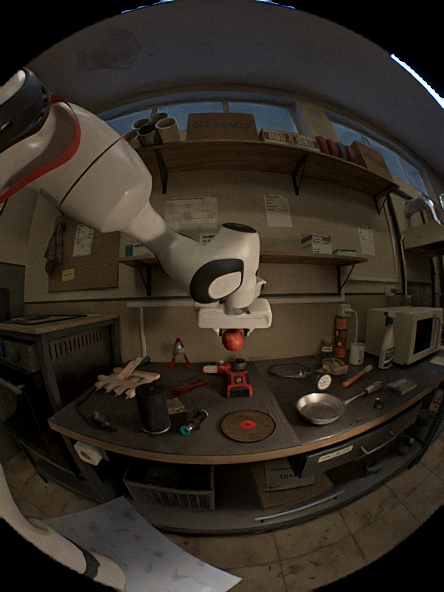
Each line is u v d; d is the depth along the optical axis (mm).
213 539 390
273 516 402
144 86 850
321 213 969
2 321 414
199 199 965
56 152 84
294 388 614
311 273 977
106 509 203
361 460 602
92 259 957
